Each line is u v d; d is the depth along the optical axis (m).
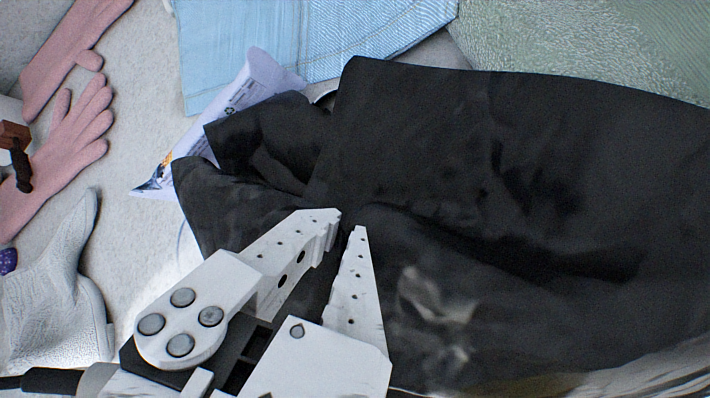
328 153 0.258
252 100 0.282
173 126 0.398
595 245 0.156
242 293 0.108
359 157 0.250
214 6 0.385
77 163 0.473
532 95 0.177
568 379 0.144
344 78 0.252
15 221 0.543
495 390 0.156
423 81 0.227
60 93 0.532
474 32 0.203
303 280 0.171
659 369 0.139
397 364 0.166
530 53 0.182
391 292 0.162
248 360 0.102
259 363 0.098
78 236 0.437
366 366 0.102
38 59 0.590
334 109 0.257
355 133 0.250
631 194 0.151
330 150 0.258
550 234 0.171
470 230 0.195
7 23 0.578
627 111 0.154
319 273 0.165
